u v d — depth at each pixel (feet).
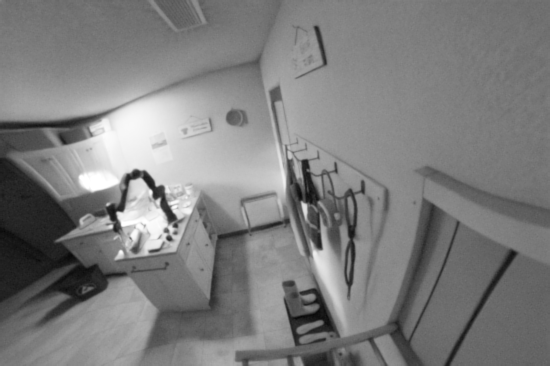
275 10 2.888
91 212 8.278
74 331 5.672
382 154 1.540
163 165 8.453
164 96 7.404
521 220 0.501
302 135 4.006
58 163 6.375
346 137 2.129
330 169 2.744
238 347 4.665
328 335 3.106
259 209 9.792
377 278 2.005
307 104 3.156
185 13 2.275
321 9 1.584
